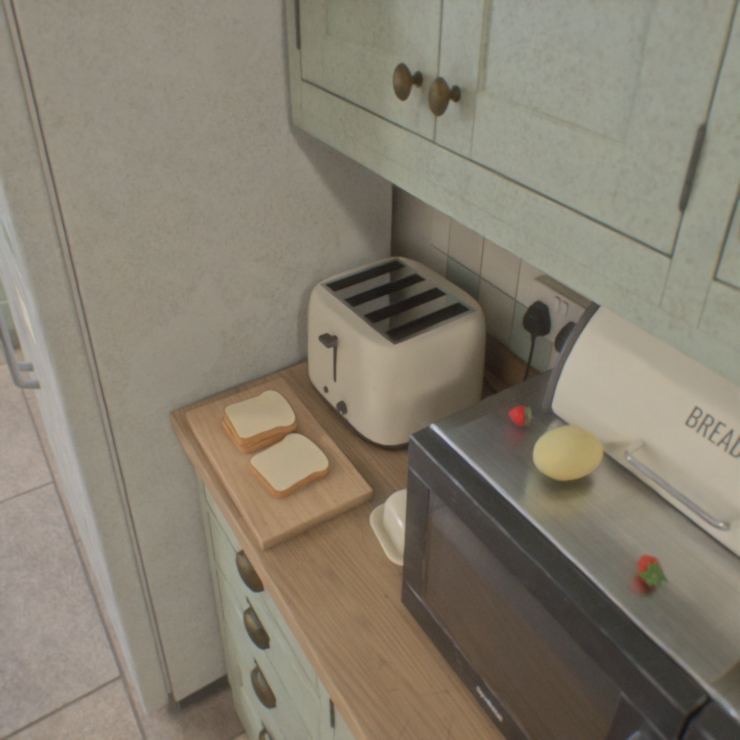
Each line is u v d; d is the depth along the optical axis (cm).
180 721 180.4
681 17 55.2
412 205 152.1
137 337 125.9
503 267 130.5
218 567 147.2
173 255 122.7
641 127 61.0
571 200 70.1
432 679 88.4
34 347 145.5
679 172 59.1
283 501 109.8
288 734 133.1
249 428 119.6
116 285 119.4
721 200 56.6
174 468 143.9
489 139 77.9
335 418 129.1
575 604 62.6
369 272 134.1
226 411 123.3
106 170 110.0
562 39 66.6
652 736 58.5
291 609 96.5
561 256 73.6
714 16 53.0
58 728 179.0
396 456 121.0
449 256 144.4
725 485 65.7
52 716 181.5
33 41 96.9
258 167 124.3
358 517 109.9
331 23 100.5
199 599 165.5
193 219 121.8
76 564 220.2
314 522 107.6
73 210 109.9
